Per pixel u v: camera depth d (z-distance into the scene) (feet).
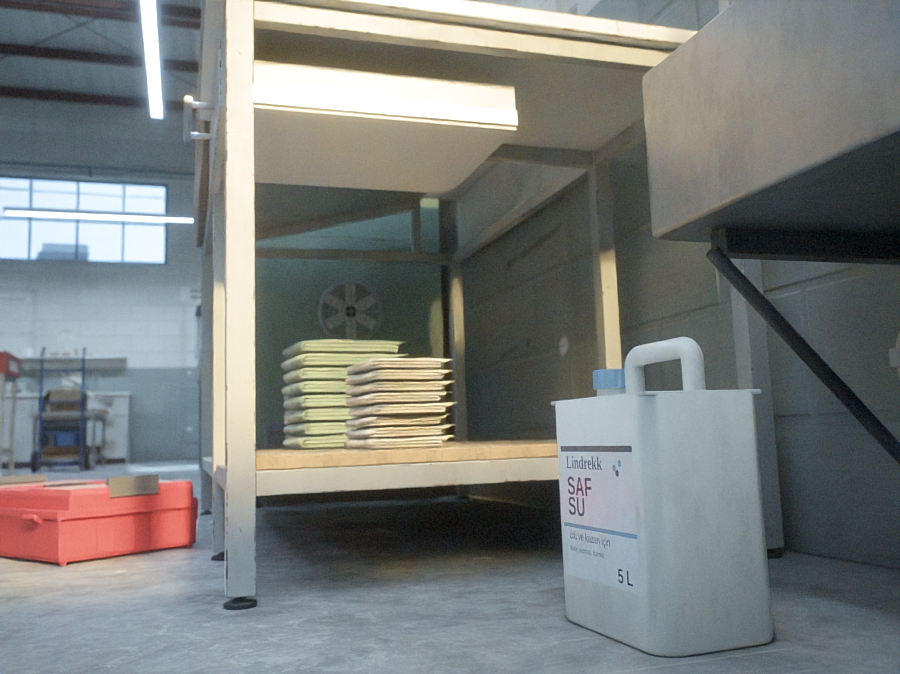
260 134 4.100
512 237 7.838
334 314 8.781
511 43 3.980
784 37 2.562
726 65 2.835
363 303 8.873
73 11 26.126
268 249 8.222
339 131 4.098
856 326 3.825
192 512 5.316
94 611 3.326
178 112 36.985
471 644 2.586
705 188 2.945
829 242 3.303
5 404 31.550
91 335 34.686
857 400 3.274
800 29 2.495
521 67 4.413
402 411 4.070
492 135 4.228
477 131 4.164
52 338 34.215
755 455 2.521
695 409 2.464
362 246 8.972
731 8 2.811
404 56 4.238
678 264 5.208
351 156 4.466
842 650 2.368
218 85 3.649
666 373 5.327
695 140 3.005
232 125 3.497
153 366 35.277
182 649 2.653
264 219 7.860
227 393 3.349
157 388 35.211
